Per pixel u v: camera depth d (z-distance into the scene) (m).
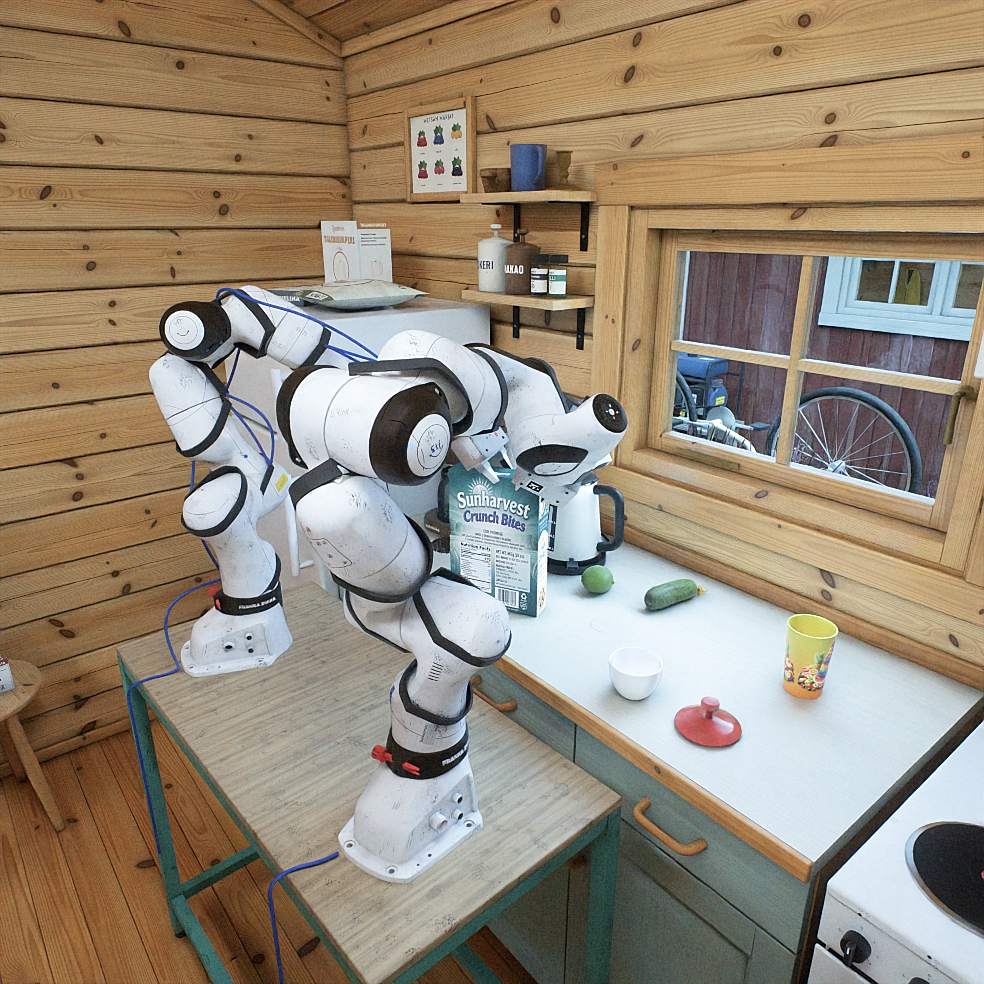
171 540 2.524
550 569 1.731
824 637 1.292
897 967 0.890
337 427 0.782
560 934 1.489
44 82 1.977
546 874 1.077
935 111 1.178
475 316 2.065
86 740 2.508
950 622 1.330
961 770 1.126
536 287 1.802
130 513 2.414
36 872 2.028
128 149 2.139
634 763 1.170
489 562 1.545
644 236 1.667
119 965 1.775
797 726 1.212
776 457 1.590
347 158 2.555
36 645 2.341
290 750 1.268
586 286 1.835
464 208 2.136
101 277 2.183
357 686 1.442
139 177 2.176
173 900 1.788
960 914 0.885
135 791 2.315
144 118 2.144
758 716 1.236
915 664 1.380
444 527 1.906
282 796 1.167
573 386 1.947
